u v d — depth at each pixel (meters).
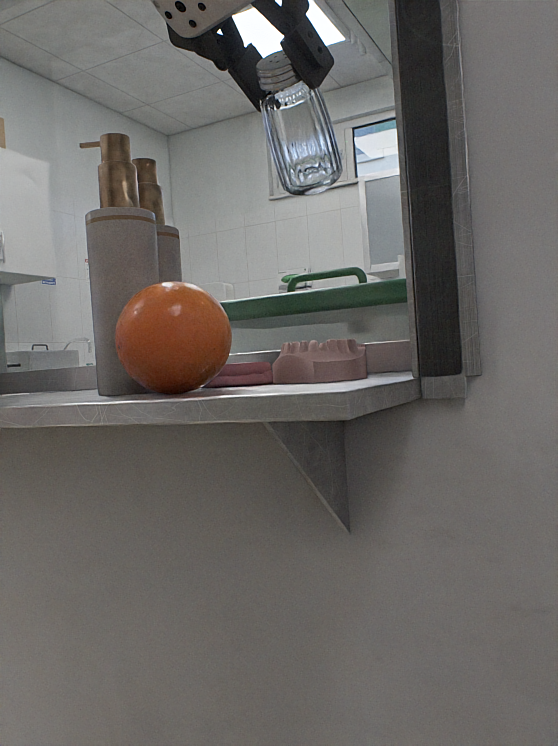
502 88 0.407
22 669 0.634
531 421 0.407
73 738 0.606
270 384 0.513
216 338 0.419
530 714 0.415
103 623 0.582
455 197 0.418
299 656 0.491
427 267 0.428
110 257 0.488
